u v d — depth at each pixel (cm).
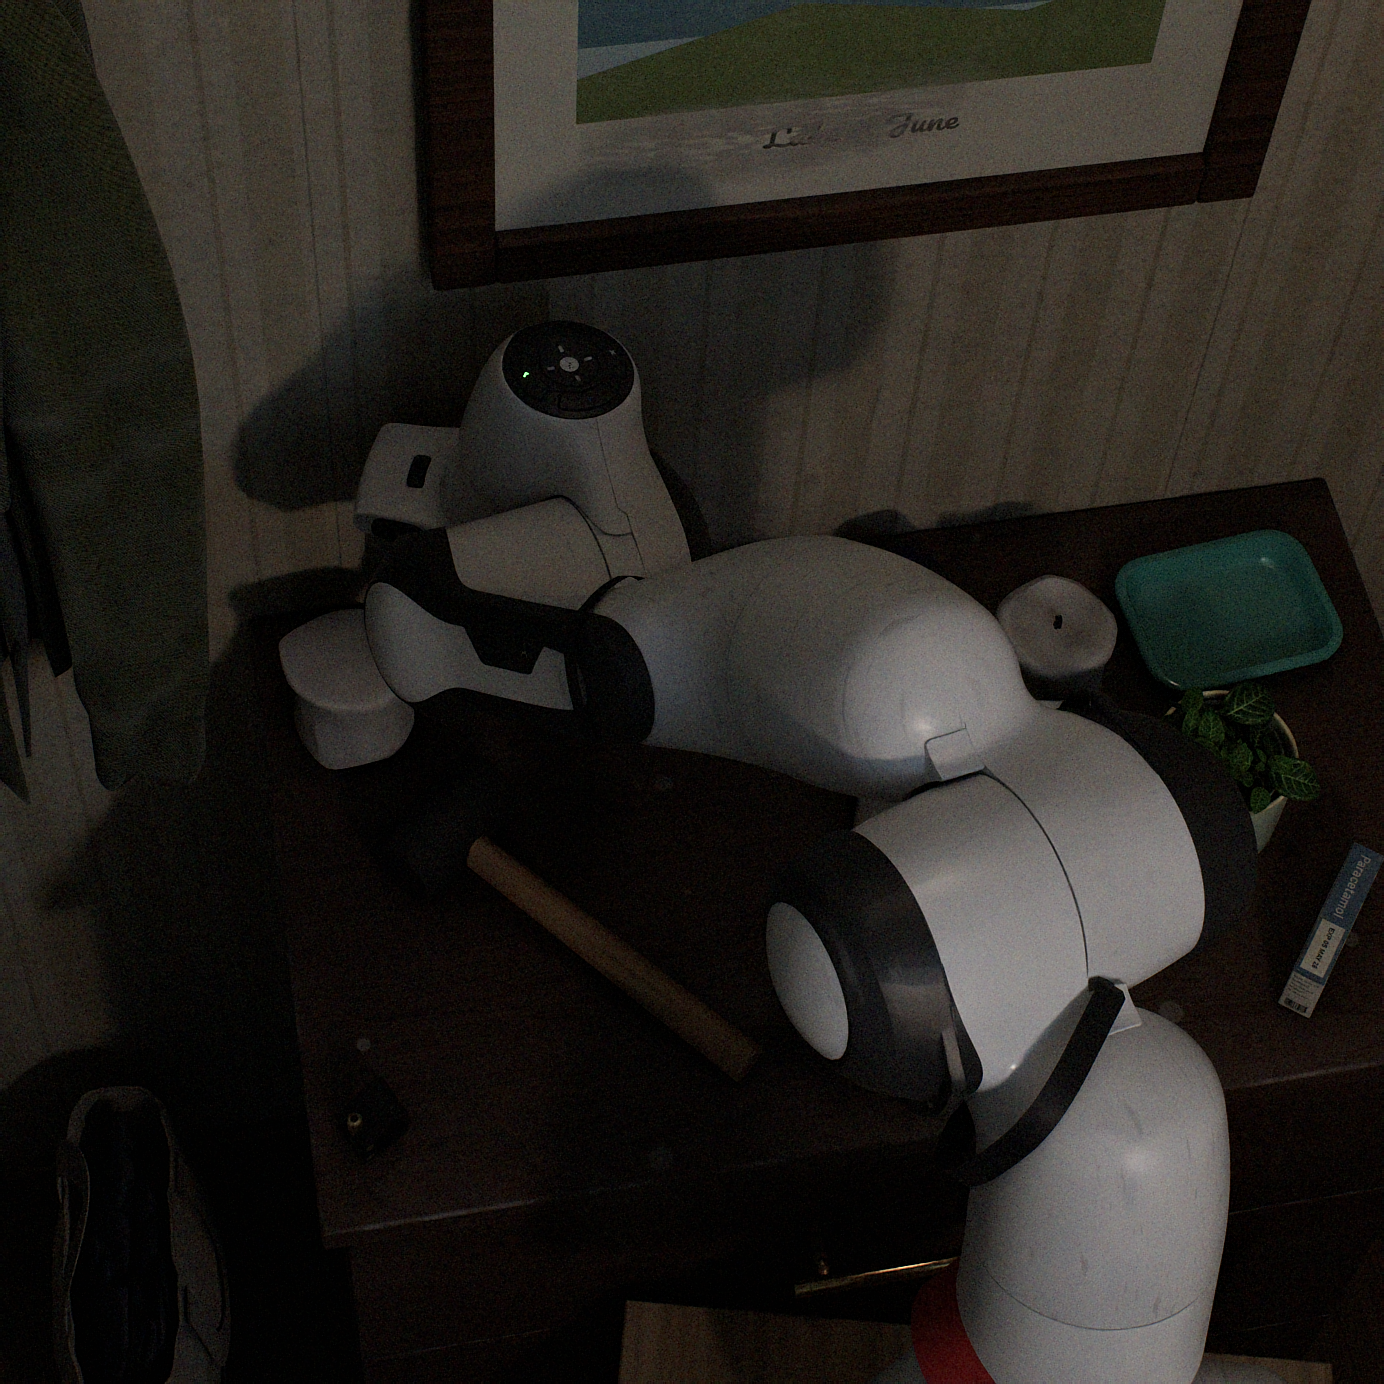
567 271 164.3
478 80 151.0
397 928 177.2
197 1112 244.8
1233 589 193.8
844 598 131.8
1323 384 191.4
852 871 123.8
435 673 153.7
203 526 154.8
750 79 156.3
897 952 122.1
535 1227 174.3
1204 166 167.9
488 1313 183.8
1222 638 191.6
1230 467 197.0
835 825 182.8
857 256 171.8
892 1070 123.6
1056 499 196.1
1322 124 170.3
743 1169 170.2
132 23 146.4
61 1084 236.1
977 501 194.5
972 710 129.4
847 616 130.7
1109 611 184.1
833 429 185.0
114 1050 233.2
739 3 151.6
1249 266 179.7
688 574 141.6
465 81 150.8
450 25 147.5
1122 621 192.4
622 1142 170.4
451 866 176.0
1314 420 194.5
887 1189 180.0
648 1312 181.4
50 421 141.8
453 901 178.4
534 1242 176.1
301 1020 173.5
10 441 149.8
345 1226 166.7
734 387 179.6
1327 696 190.1
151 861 211.1
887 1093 125.6
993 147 164.4
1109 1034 125.5
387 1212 167.3
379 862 177.5
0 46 123.7
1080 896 124.8
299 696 177.8
